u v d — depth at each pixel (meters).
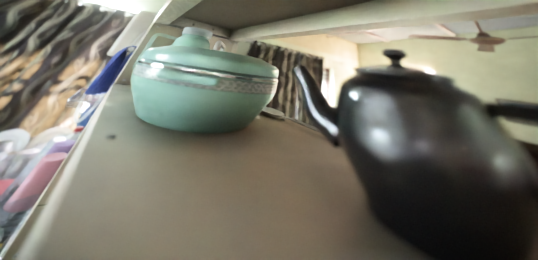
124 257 0.071
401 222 0.099
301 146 0.214
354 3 0.308
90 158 0.130
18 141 1.397
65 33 1.868
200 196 0.109
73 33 1.907
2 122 1.513
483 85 3.069
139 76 0.225
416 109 0.113
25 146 1.396
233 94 0.211
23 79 1.603
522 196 0.085
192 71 0.210
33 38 1.732
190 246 0.079
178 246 0.078
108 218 0.086
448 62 3.541
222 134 0.214
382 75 0.143
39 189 0.459
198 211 0.098
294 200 0.118
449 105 0.111
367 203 0.122
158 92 0.205
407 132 0.107
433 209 0.091
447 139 0.099
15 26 1.743
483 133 0.100
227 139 0.201
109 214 0.088
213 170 0.138
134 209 0.093
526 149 2.469
